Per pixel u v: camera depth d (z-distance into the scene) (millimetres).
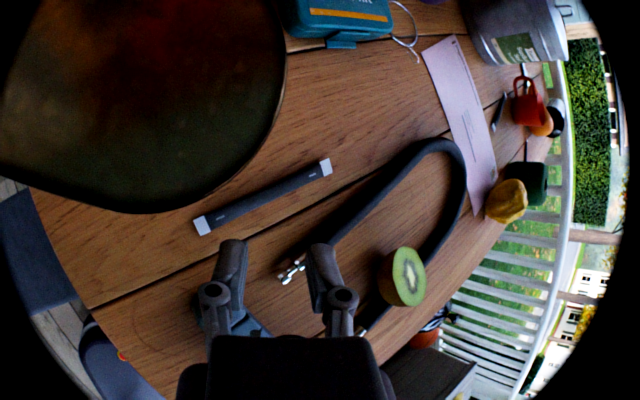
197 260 183
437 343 1697
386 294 238
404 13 281
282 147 213
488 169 383
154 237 168
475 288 1280
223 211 186
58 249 129
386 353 290
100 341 554
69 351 653
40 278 628
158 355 163
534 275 3654
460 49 341
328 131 233
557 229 4251
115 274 152
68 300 691
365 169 254
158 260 169
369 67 254
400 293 228
